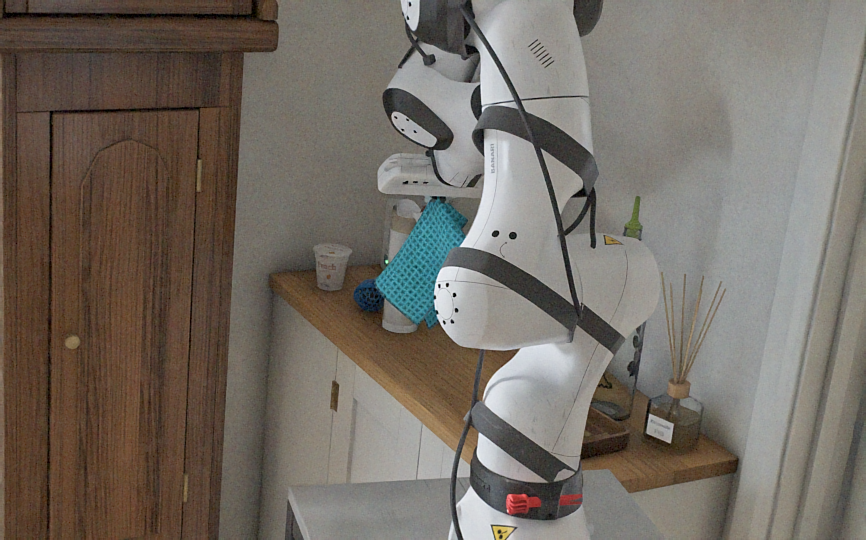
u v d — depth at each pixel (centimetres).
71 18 197.1
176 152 214.1
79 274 213.0
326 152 249.3
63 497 224.8
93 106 206.1
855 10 171.9
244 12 210.2
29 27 193.7
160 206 215.4
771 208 189.5
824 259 181.7
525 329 139.0
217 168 219.1
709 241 201.1
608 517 170.8
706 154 200.1
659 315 212.4
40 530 225.6
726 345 199.8
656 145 209.7
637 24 211.3
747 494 196.0
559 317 139.8
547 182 134.3
